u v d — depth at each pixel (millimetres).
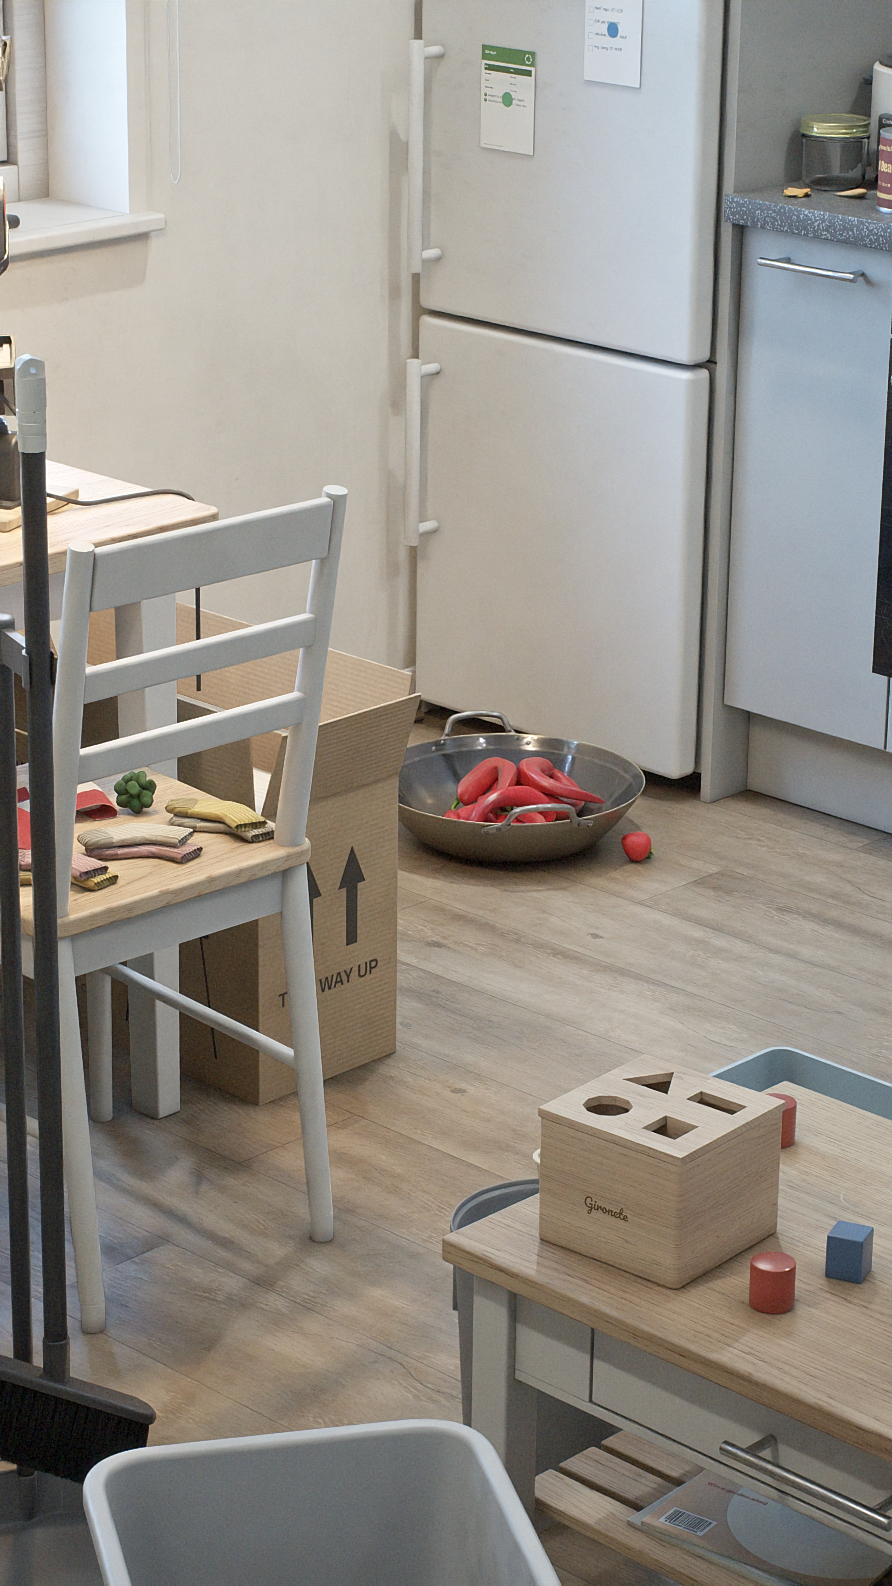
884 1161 3282
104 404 5159
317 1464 2649
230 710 3791
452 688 5674
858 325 5039
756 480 5233
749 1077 3995
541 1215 3117
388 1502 2672
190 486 5319
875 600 5133
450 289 5472
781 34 5104
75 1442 3360
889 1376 2907
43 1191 3280
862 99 5273
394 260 5512
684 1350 2953
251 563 3703
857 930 4947
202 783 4308
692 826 5326
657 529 5295
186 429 5285
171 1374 3759
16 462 4060
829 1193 3219
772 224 5051
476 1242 3120
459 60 5349
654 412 5245
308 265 5383
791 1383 2894
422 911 4993
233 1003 4373
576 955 4850
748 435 5224
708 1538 3149
